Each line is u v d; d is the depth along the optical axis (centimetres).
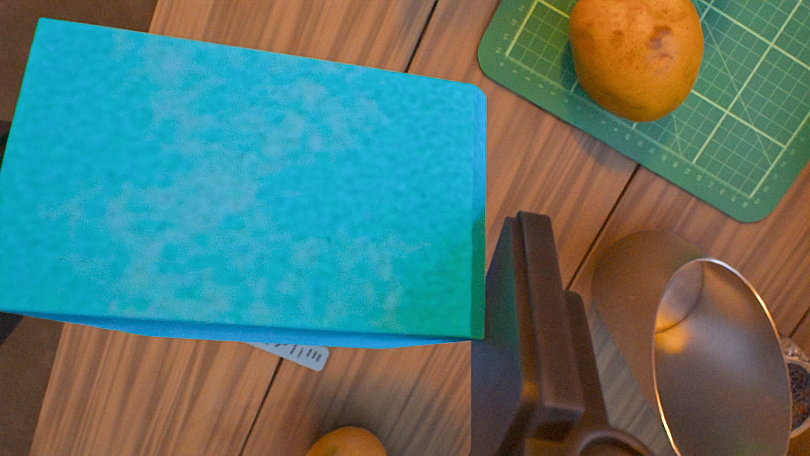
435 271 9.1
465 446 44.7
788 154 36.8
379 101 9.6
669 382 34.7
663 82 29.6
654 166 37.5
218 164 8.6
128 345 43.6
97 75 8.5
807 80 35.5
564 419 6.5
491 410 8.1
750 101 36.0
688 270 39.4
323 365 43.1
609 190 38.5
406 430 44.6
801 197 37.9
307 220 8.8
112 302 7.8
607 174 38.2
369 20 36.1
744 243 39.0
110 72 8.6
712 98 36.1
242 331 10.1
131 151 8.4
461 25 35.9
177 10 36.4
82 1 118.0
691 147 37.0
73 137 8.2
